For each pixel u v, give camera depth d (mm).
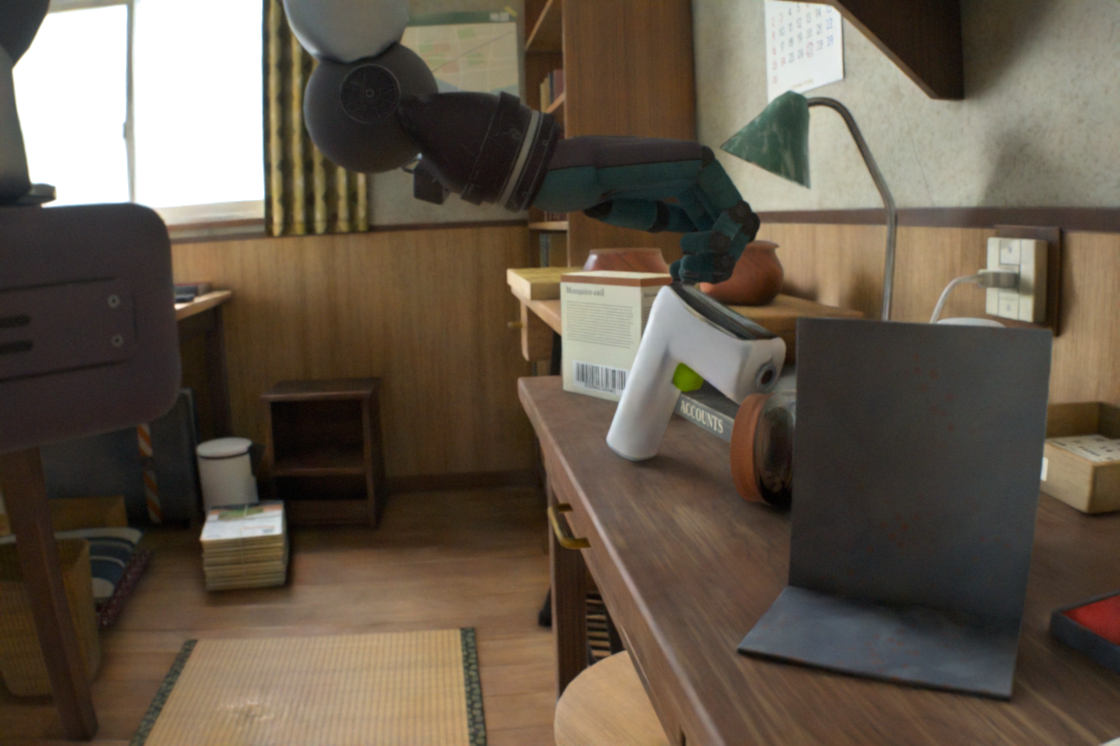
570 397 916
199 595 1998
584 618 1055
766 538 493
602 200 480
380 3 416
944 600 379
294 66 2488
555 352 1760
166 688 1535
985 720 288
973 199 899
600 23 1826
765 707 313
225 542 2025
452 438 2853
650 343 629
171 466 2421
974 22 852
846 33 1158
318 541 2397
